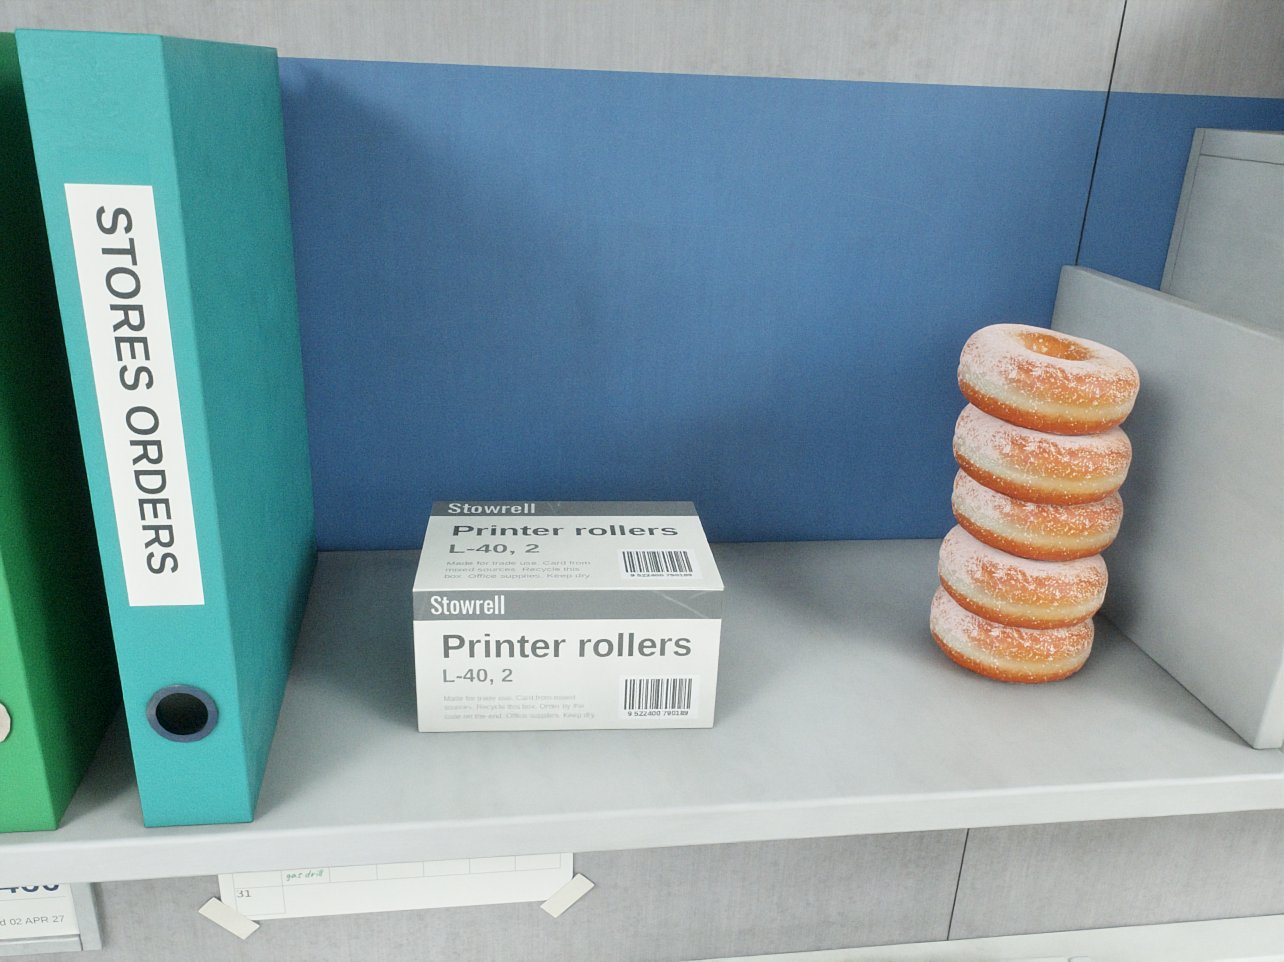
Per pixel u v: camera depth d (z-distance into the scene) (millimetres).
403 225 644
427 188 638
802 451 736
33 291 437
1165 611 605
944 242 695
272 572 523
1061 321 709
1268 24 670
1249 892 959
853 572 713
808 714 551
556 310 677
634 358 695
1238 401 543
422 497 711
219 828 453
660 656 518
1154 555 614
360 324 663
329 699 547
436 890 831
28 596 424
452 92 620
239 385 454
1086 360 542
